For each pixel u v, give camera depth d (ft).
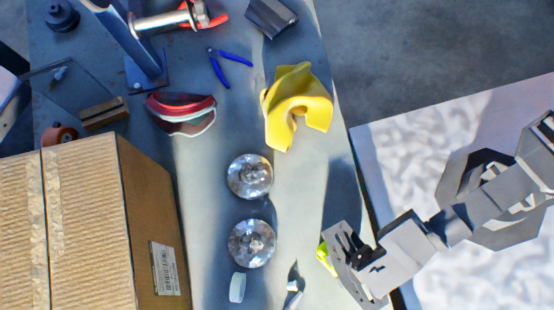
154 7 3.830
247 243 3.023
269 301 3.067
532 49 6.366
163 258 2.771
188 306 3.025
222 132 3.450
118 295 2.269
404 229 2.038
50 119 3.632
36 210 2.439
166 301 2.659
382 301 2.483
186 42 3.705
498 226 3.058
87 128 3.526
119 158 2.511
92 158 2.493
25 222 2.429
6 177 2.512
